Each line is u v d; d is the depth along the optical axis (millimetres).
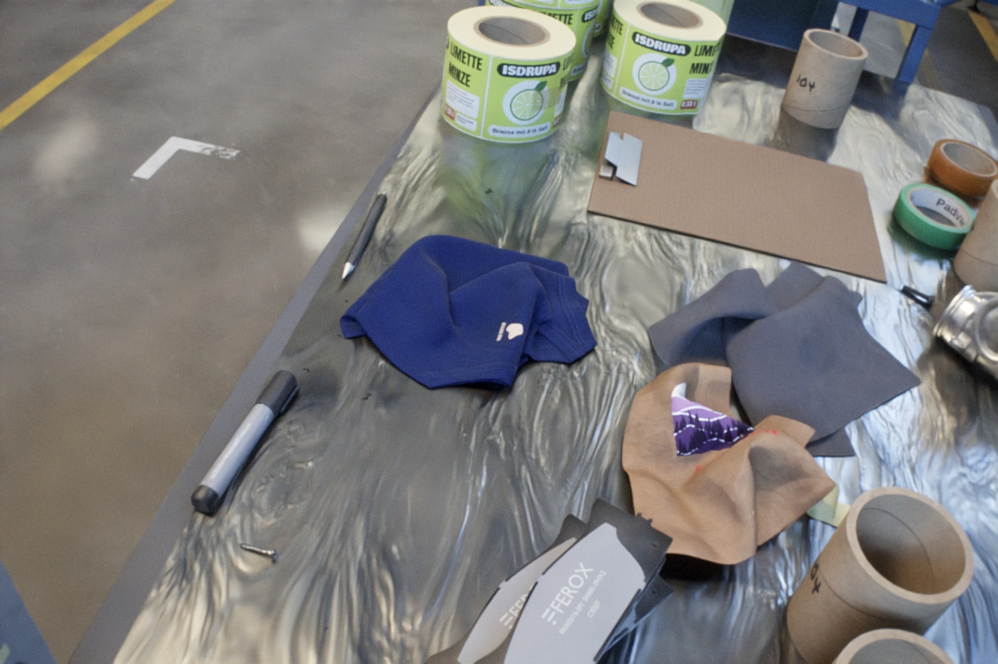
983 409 772
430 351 727
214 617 531
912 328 846
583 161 985
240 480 612
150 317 1915
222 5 3172
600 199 928
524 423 688
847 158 1089
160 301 1957
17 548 1443
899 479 694
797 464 610
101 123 2476
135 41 2888
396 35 3123
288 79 2787
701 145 1047
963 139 1198
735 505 605
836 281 843
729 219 935
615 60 1089
